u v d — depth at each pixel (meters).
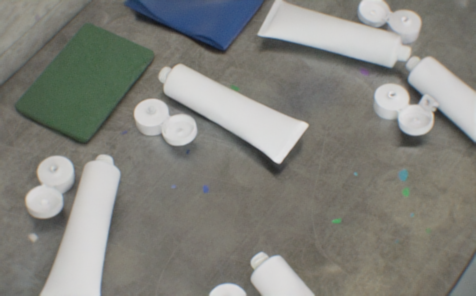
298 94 1.213
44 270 1.082
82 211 1.080
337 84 1.222
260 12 1.288
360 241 1.099
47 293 1.046
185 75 1.178
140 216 1.119
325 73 1.231
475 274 1.425
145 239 1.103
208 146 1.172
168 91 1.186
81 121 1.182
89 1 1.302
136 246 1.098
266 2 1.297
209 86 1.172
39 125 1.190
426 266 1.082
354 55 1.225
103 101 1.198
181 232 1.107
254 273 1.041
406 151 1.166
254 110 1.159
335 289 1.067
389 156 1.162
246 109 1.159
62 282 1.045
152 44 1.259
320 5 1.294
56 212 1.103
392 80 1.224
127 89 1.214
